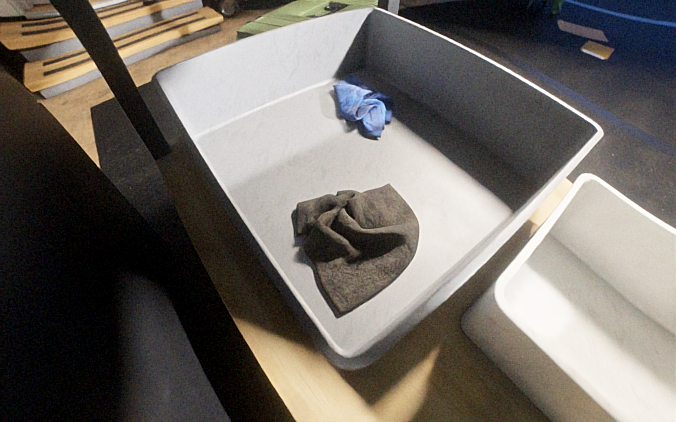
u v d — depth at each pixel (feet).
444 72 1.810
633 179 2.725
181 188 1.626
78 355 0.555
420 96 2.082
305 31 1.823
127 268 1.142
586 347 1.121
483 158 1.778
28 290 0.519
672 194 2.610
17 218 0.597
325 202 1.401
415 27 1.794
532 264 1.362
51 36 3.650
